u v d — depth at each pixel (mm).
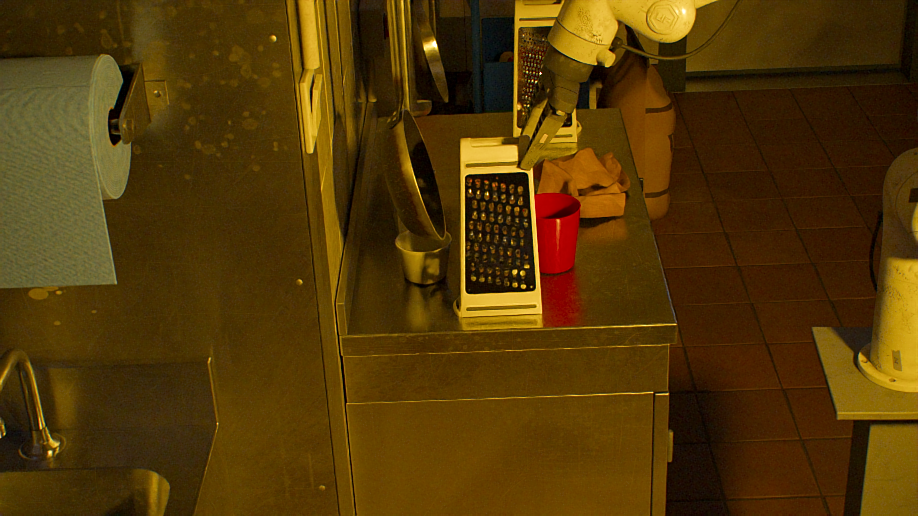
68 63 1419
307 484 1796
